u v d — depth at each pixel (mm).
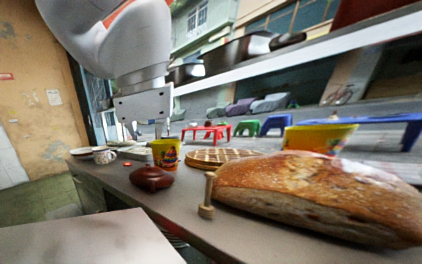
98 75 229
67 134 2158
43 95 1864
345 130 256
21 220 1182
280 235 169
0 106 1700
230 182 212
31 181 2129
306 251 147
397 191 136
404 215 125
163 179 308
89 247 165
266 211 181
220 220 205
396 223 123
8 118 1771
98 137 2143
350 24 188
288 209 165
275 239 165
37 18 1611
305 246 152
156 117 218
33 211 1291
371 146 1499
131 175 361
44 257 161
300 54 240
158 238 162
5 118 1757
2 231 219
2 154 1859
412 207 127
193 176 351
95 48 193
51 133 2051
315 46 209
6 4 1472
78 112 2132
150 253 146
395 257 131
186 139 3380
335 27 200
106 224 198
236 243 168
